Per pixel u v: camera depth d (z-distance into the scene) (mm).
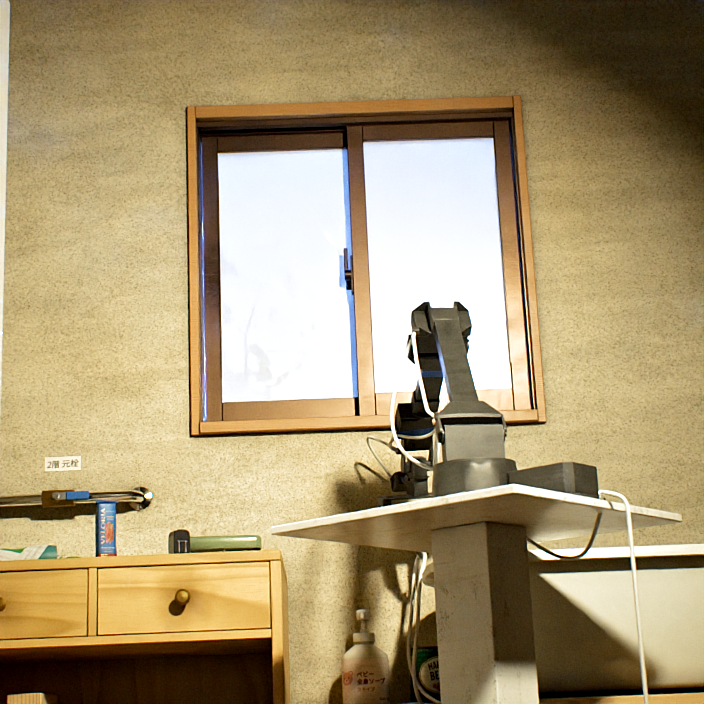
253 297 3034
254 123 3076
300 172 3111
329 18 3133
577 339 2943
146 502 2839
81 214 3007
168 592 2414
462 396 2237
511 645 2061
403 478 2744
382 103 3067
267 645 2570
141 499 2815
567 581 2374
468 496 1901
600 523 2147
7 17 2389
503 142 3087
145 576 2421
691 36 3129
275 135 3125
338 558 2819
